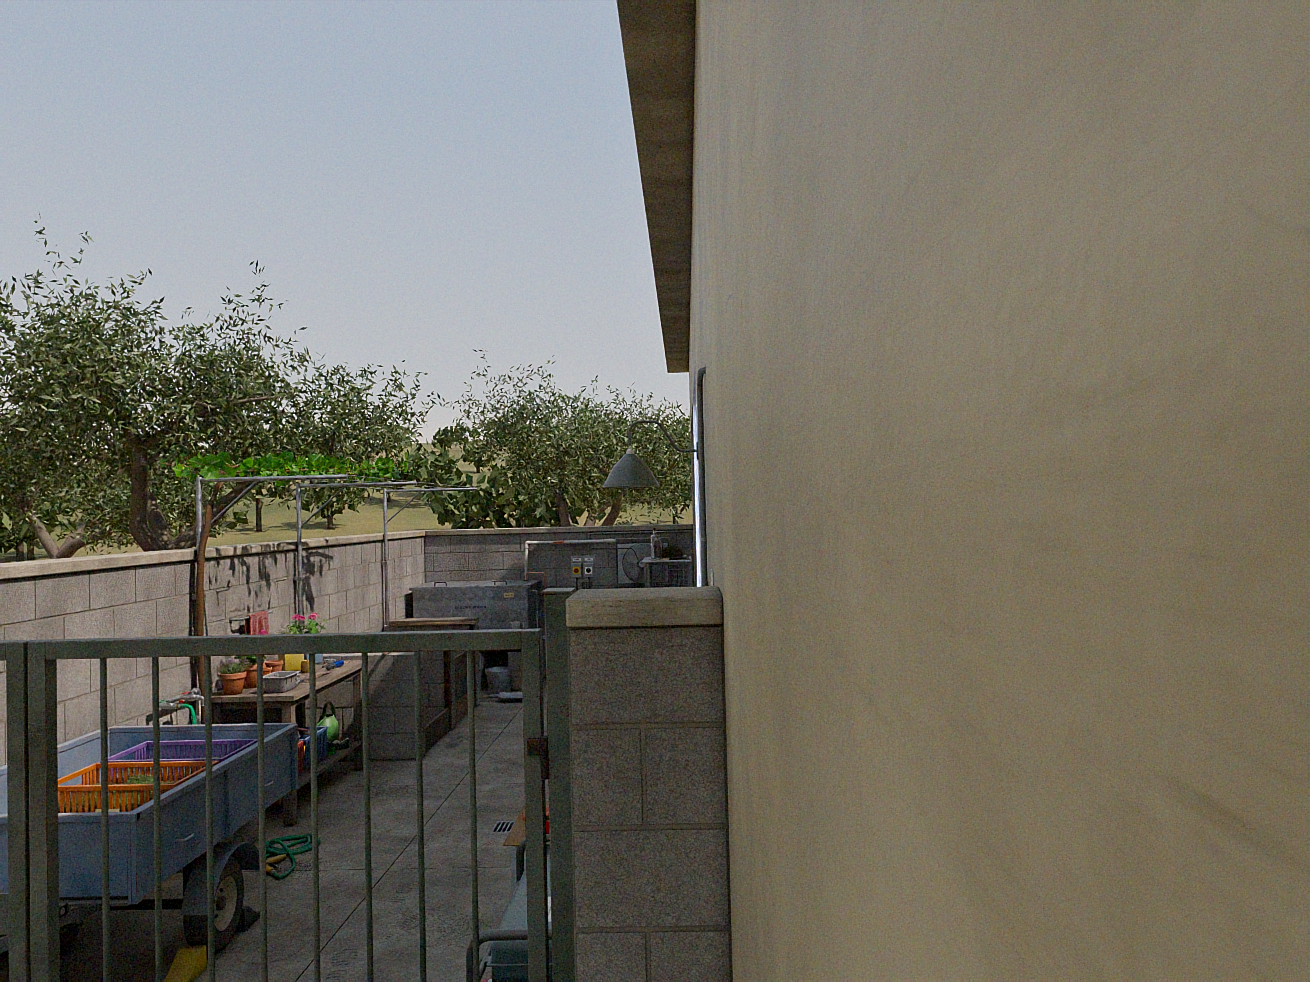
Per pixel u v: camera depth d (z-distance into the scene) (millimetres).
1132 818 153
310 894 4750
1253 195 117
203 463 5709
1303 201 107
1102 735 163
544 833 2060
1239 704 122
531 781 2051
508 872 4976
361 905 4600
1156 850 145
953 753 257
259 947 4176
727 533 1649
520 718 8694
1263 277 115
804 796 604
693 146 4088
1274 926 116
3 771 4034
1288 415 111
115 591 4995
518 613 10056
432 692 8297
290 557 7209
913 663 300
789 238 609
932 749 279
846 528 420
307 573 7532
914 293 287
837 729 460
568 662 1949
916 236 283
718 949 1927
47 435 9621
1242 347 120
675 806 1936
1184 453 134
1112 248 155
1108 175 156
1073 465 173
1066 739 179
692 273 5491
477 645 2060
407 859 5200
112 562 4942
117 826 3363
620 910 1932
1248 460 119
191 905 3940
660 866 1933
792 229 592
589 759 1941
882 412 338
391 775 6891
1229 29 121
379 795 6405
